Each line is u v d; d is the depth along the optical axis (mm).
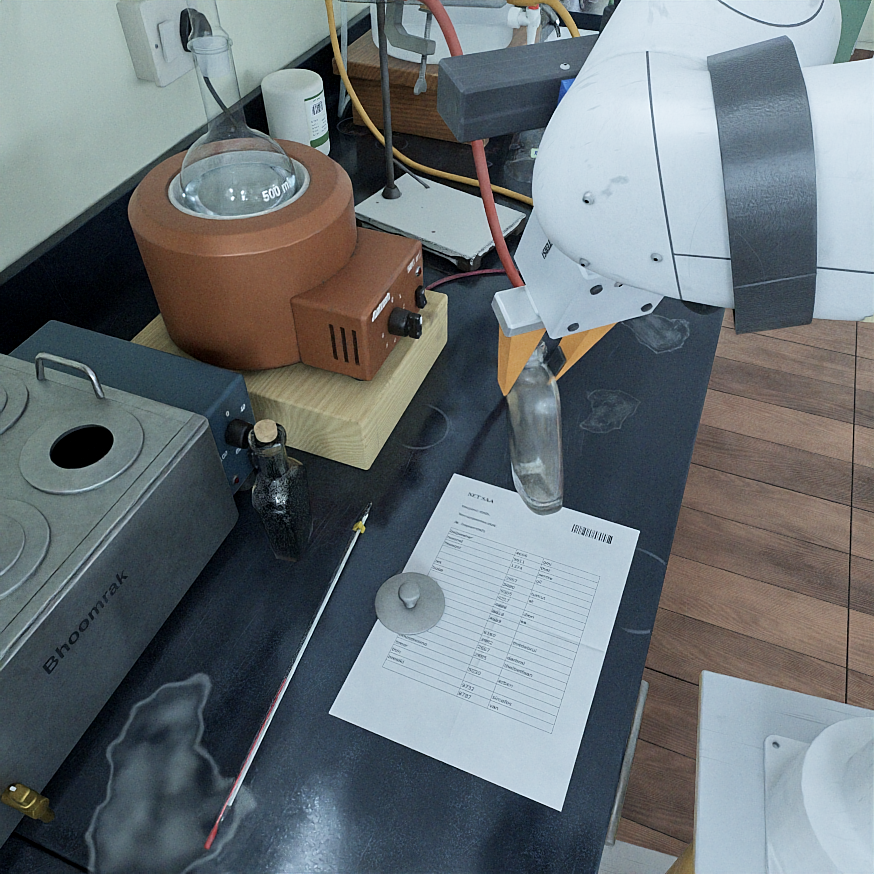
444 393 790
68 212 843
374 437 706
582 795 514
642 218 225
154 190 657
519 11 1120
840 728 507
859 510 1806
